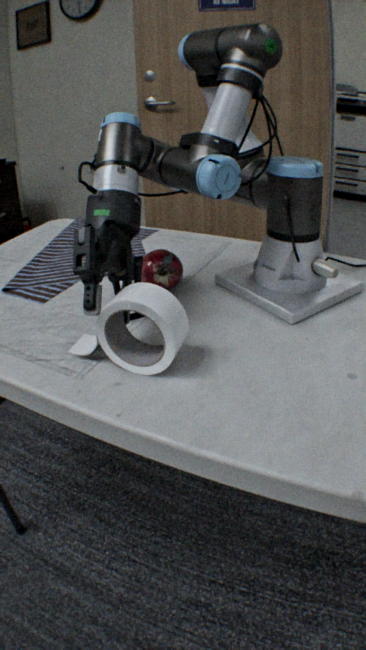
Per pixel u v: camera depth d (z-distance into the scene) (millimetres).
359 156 3742
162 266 717
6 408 1611
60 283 811
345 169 3846
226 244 950
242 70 534
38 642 809
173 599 940
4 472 1324
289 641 803
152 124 1991
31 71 2412
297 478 404
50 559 1042
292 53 1649
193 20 1678
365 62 3740
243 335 635
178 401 516
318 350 592
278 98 1776
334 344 602
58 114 2484
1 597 916
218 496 1238
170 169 610
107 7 1991
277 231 683
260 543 1078
